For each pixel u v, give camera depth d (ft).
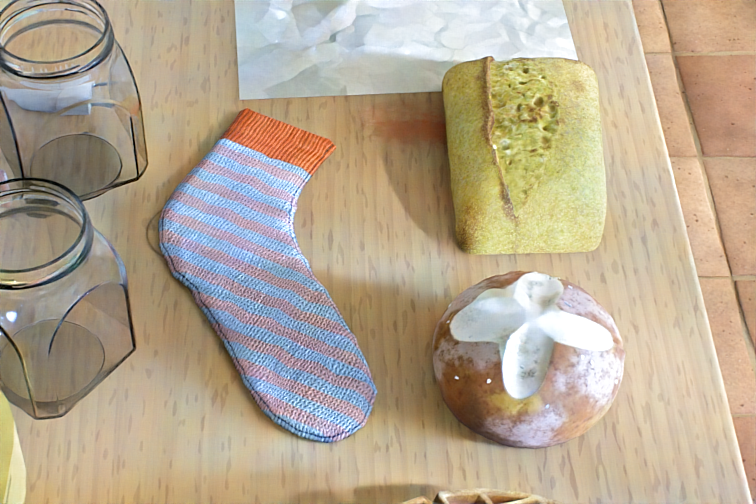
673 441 2.490
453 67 2.969
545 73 2.886
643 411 2.528
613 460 2.462
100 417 2.490
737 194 6.958
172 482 2.411
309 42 3.117
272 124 2.920
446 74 2.980
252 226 2.742
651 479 2.440
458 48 3.118
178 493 2.398
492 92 2.857
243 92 3.012
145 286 2.677
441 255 2.745
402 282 2.700
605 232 2.793
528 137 2.760
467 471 2.440
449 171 2.886
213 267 2.675
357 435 2.480
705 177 7.045
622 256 2.755
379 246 2.755
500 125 2.791
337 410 2.480
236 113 2.976
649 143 2.952
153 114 2.967
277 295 2.638
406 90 3.029
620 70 3.091
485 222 2.701
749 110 7.333
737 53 7.631
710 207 6.918
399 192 2.846
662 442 2.488
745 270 6.652
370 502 2.397
